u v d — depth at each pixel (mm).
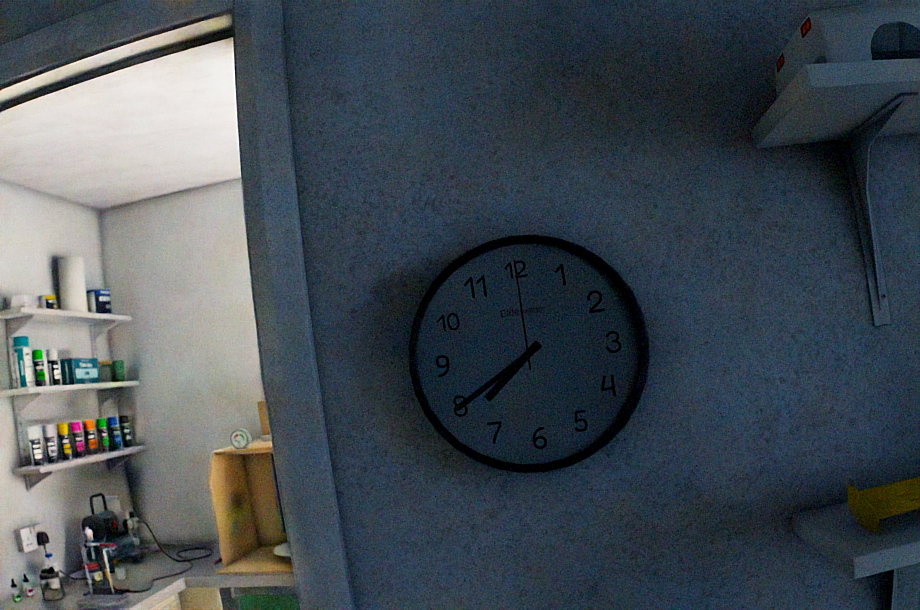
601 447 778
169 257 3221
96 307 2998
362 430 847
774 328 800
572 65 840
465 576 826
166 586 2380
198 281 3198
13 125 2060
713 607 792
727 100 817
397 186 856
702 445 804
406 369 845
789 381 795
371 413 847
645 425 812
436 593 829
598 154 832
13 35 937
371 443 845
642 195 824
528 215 837
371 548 840
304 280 856
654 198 822
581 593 810
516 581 819
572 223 831
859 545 618
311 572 834
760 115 812
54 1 931
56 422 2737
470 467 831
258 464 2932
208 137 2601
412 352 803
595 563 810
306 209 867
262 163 862
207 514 3146
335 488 847
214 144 2691
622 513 810
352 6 874
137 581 2462
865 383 784
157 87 2064
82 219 3126
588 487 816
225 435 3151
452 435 796
